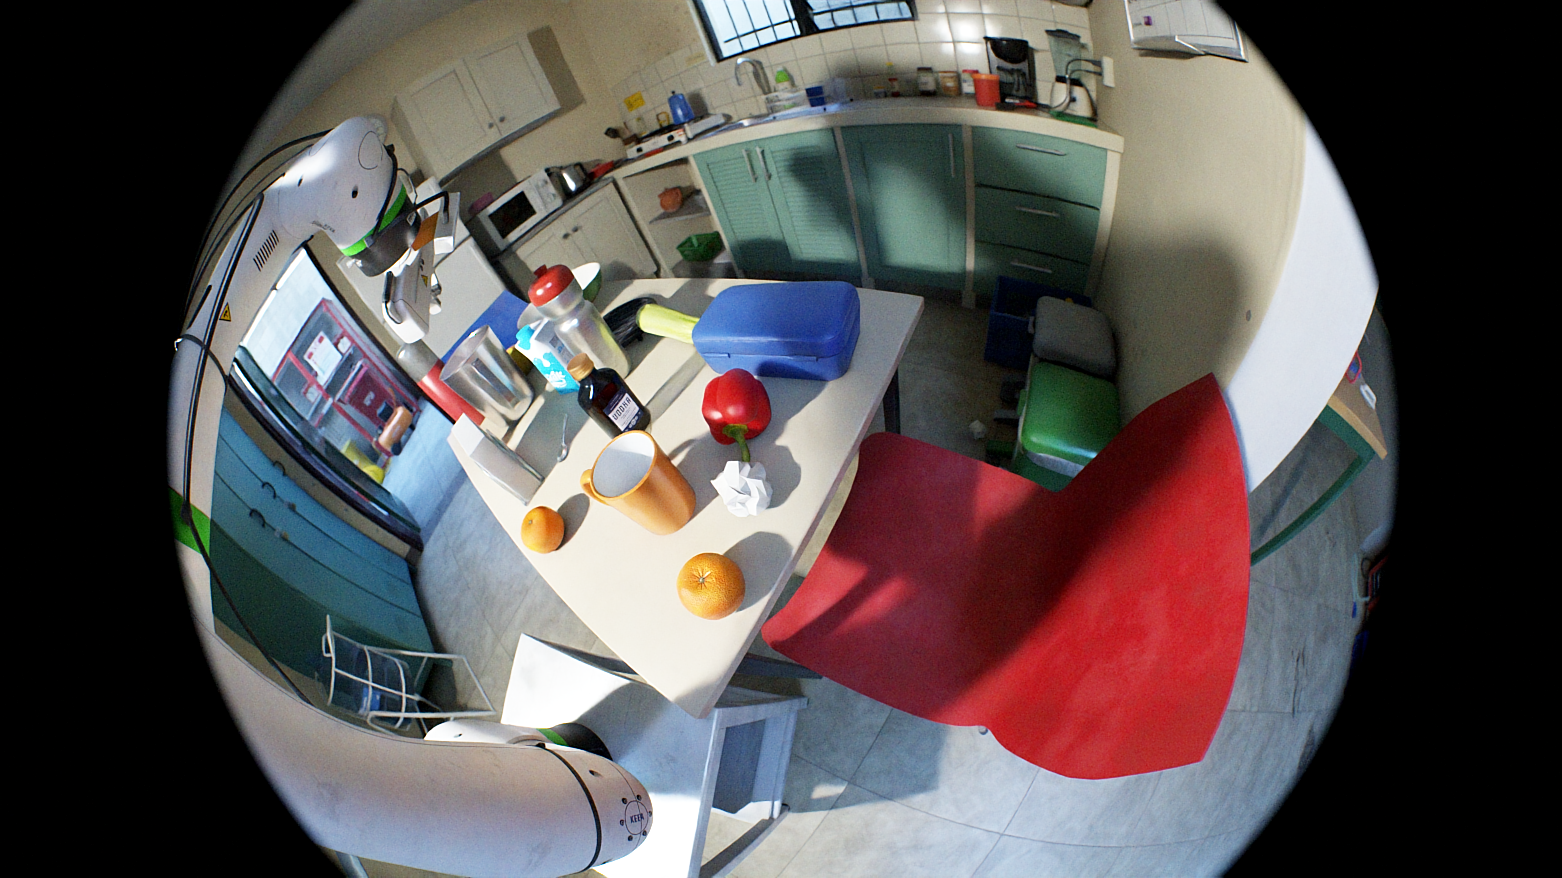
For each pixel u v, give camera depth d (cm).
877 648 51.9
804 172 136.4
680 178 216.4
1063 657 35.0
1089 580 38.2
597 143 189.0
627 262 211.0
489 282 127.0
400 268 25.7
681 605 34.5
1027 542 54.6
